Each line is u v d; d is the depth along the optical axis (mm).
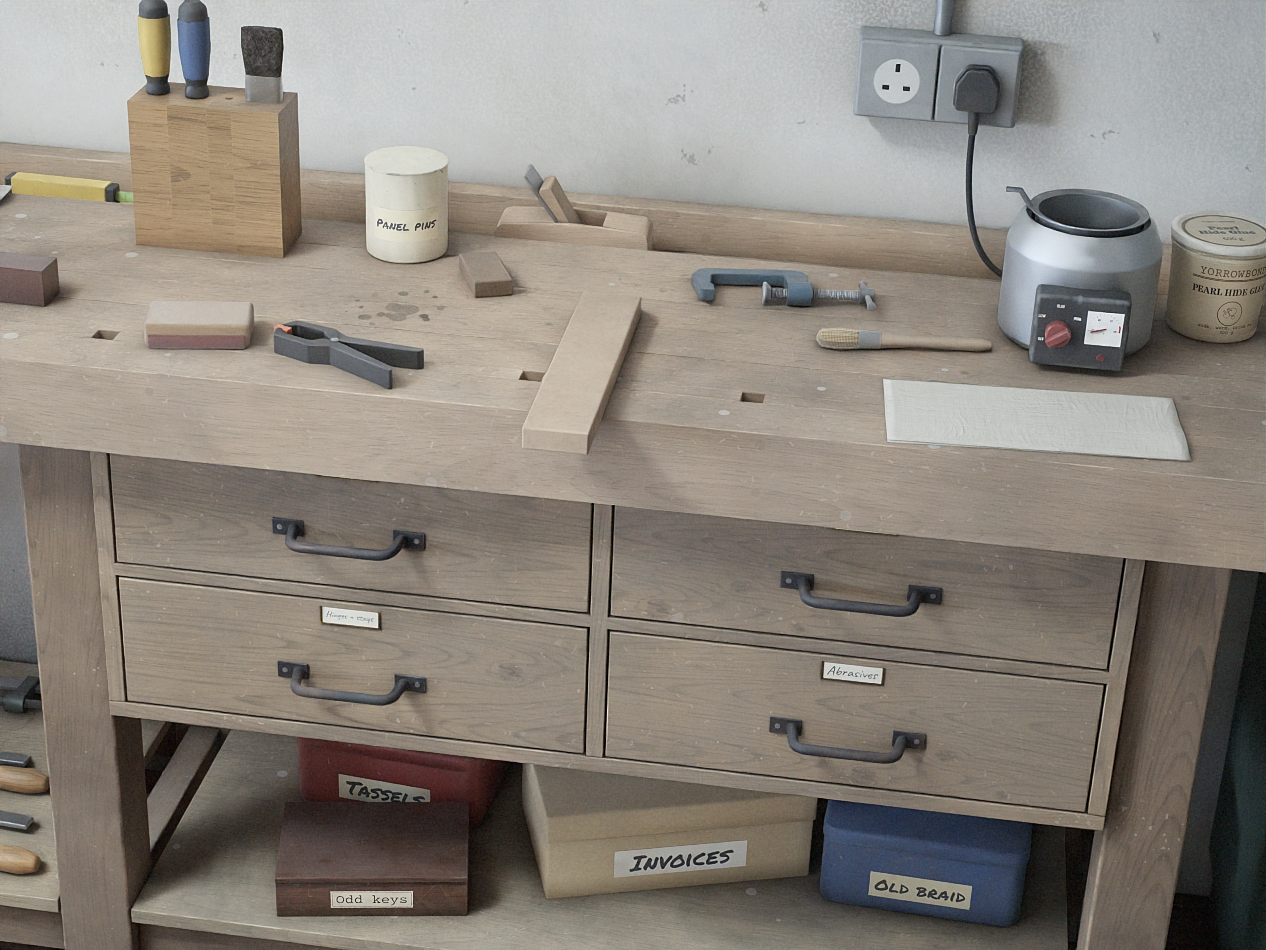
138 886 2574
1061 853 2701
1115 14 2466
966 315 2354
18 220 2495
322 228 2506
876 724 2277
